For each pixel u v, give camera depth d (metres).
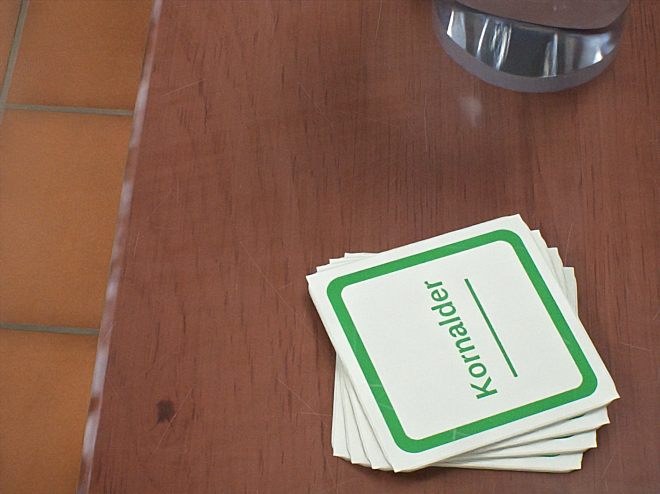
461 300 0.648
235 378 0.633
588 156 0.704
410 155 0.700
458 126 0.711
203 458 0.612
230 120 0.708
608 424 0.627
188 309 0.650
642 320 0.655
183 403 0.625
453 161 0.699
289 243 0.671
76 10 1.999
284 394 0.629
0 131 1.883
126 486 0.604
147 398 0.626
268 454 0.614
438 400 0.621
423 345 0.635
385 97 0.719
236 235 0.672
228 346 0.641
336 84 0.722
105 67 1.946
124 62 1.952
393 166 0.696
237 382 0.632
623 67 0.735
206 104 0.712
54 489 1.620
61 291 1.758
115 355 0.637
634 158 0.704
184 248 0.668
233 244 0.670
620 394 0.635
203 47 0.732
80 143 1.877
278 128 0.706
